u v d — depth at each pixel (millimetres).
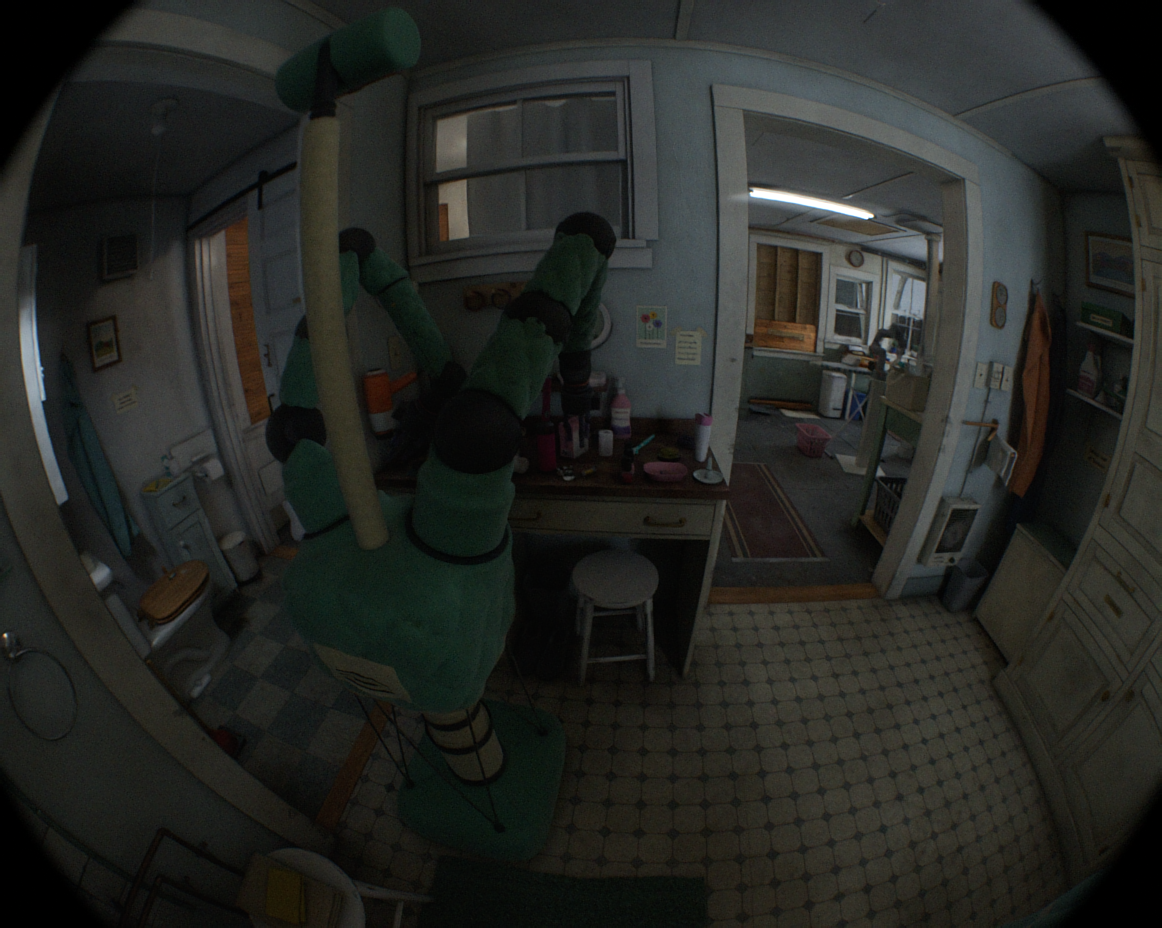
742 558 2109
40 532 185
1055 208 619
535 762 967
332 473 579
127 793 206
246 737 991
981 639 1262
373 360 1169
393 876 681
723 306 1226
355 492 512
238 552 1766
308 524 575
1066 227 631
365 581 494
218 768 454
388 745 1122
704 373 1355
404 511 660
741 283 1182
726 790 978
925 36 306
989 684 1022
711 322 1274
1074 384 884
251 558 1867
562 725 1258
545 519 1173
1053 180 528
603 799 992
